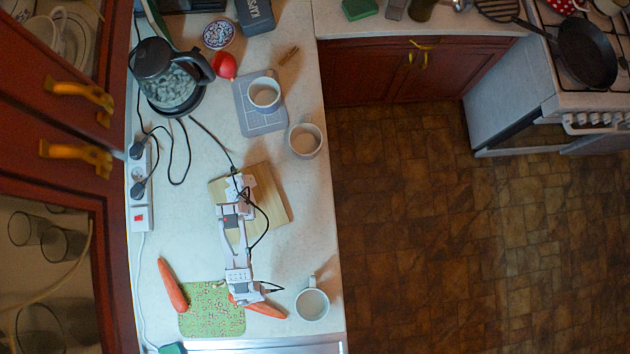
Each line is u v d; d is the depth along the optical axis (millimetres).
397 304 1870
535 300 1862
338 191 1941
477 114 1773
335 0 1160
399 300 1872
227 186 1070
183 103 1063
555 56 1133
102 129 417
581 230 1906
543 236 1905
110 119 438
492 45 1296
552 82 1121
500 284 1876
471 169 1952
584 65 1086
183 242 1068
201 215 1078
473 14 1156
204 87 1103
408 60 1413
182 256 1063
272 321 1041
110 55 442
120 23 464
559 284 1870
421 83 1668
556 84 1105
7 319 231
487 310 1860
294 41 1141
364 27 1147
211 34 1138
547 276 1877
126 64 487
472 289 1875
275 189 1069
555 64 1115
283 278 1056
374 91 1730
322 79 1536
